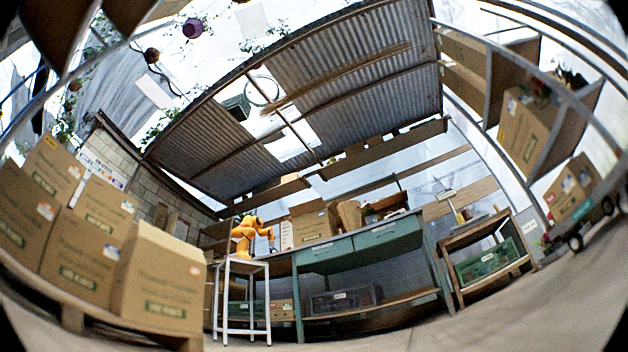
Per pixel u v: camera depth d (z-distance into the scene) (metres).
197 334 0.626
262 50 1.887
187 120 2.398
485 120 1.004
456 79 1.213
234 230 1.866
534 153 0.631
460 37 0.955
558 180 0.499
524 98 0.617
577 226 0.556
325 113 2.731
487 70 0.761
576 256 0.334
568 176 0.425
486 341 0.279
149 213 2.505
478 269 1.184
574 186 0.389
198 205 3.513
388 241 1.487
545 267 0.652
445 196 1.970
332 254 1.629
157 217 2.460
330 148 3.312
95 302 0.409
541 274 0.574
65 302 0.205
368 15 1.692
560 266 0.421
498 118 1.002
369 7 1.457
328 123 2.862
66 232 0.410
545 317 0.174
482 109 1.043
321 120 2.807
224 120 2.535
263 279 2.578
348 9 1.621
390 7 1.602
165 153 2.776
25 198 0.226
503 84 0.804
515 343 0.174
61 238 0.374
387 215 1.792
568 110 0.349
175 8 0.903
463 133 2.509
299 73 2.194
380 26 1.799
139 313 0.457
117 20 0.528
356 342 1.043
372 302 1.445
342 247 1.627
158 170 2.928
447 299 1.022
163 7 0.733
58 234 0.365
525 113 0.614
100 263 0.527
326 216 1.966
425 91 2.555
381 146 2.681
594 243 0.241
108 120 2.105
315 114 2.706
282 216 3.232
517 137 0.744
